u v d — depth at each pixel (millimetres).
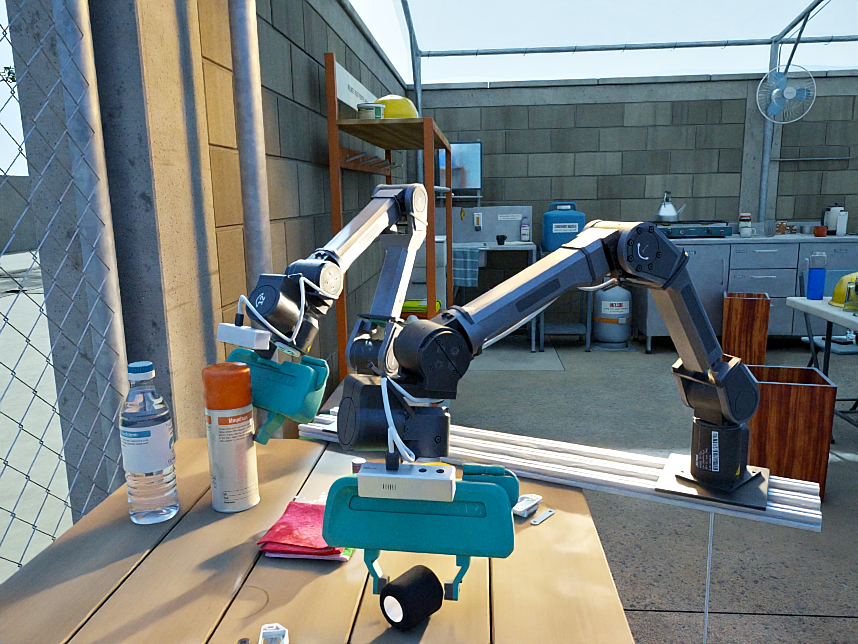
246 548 848
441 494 631
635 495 965
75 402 1464
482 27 5216
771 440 2806
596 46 5566
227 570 799
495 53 5635
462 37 5440
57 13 1237
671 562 2380
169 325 1426
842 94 5617
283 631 667
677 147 5786
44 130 1357
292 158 2368
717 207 5856
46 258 1407
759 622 2047
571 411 4022
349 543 708
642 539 2539
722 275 5176
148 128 1344
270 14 2129
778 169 5764
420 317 3955
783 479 973
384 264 1235
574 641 663
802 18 5014
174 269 1450
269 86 2113
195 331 1555
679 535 2564
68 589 768
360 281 3665
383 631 683
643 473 1003
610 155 5835
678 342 898
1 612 728
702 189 5835
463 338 708
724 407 900
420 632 680
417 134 3074
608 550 2465
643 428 3715
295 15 2410
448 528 695
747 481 948
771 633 1997
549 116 5811
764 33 5397
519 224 5806
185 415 1501
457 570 790
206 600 741
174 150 1454
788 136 5708
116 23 1308
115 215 1380
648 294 5279
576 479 1006
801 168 5747
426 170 2591
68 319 1429
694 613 2094
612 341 5547
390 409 685
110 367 1361
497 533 687
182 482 1048
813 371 2969
